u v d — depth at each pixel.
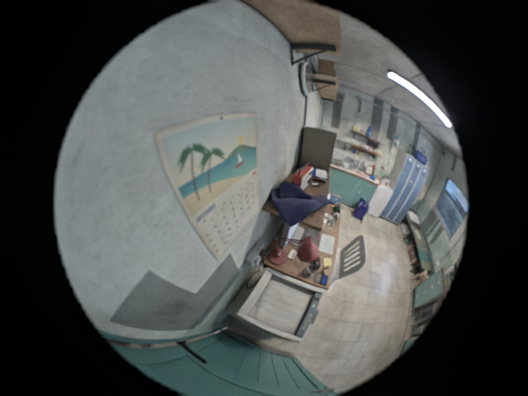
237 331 0.849
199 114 0.167
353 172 2.041
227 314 0.716
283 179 0.772
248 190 0.426
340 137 2.138
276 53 0.214
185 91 0.118
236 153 0.303
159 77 0.063
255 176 0.436
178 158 0.171
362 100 1.293
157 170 0.144
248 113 0.275
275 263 0.877
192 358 0.140
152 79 0.056
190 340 0.616
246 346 0.567
